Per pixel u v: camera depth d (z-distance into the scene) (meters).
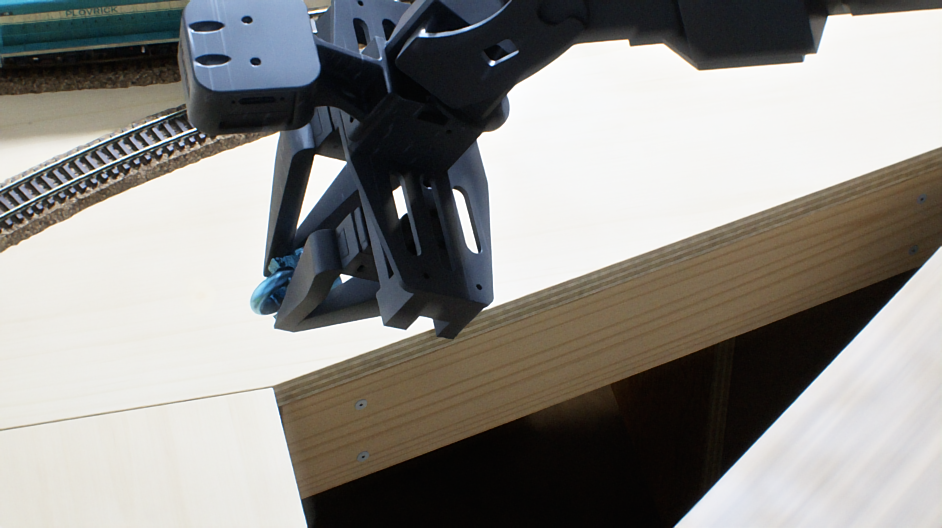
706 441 2.305
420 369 1.248
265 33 0.918
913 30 1.408
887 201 1.343
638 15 0.897
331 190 1.047
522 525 2.522
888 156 1.329
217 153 1.327
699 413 2.310
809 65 1.384
